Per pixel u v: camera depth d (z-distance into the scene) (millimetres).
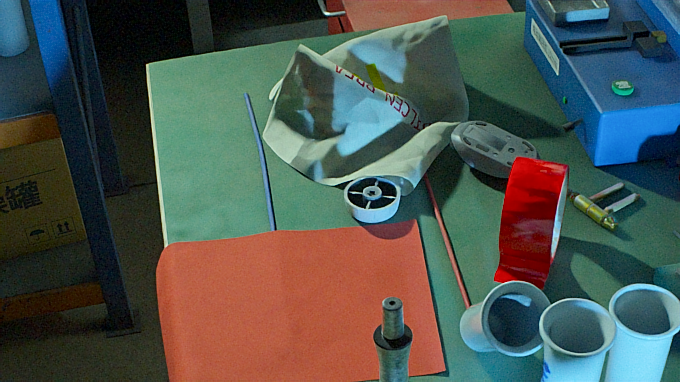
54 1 1670
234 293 1083
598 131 1166
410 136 1237
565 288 1077
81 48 2159
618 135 1172
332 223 1149
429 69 1234
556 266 1098
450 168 1206
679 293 1041
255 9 2714
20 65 1934
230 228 1149
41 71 1915
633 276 1087
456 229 1138
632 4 1302
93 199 1978
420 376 1007
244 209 1169
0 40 1926
